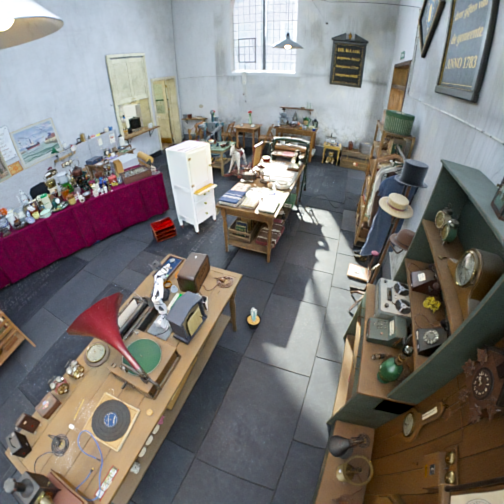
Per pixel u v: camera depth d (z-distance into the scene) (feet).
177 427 5.722
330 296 9.301
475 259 2.541
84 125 14.267
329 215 13.799
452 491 1.443
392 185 7.008
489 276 2.406
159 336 5.216
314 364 7.196
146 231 12.751
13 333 6.523
